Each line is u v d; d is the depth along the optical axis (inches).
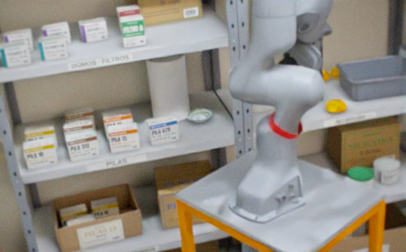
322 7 77.14
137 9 83.22
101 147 87.44
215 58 99.42
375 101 93.06
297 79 62.85
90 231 91.12
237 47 81.51
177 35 82.70
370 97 93.10
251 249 95.93
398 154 105.00
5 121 78.57
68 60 77.75
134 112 96.56
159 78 89.58
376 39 105.28
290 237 64.51
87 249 92.09
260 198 67.00
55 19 91.82
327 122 89.57
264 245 64.84
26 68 76.54
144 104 98.84
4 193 101.60
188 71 99.99
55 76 95.40
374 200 69.03
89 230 91.00
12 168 81.44
